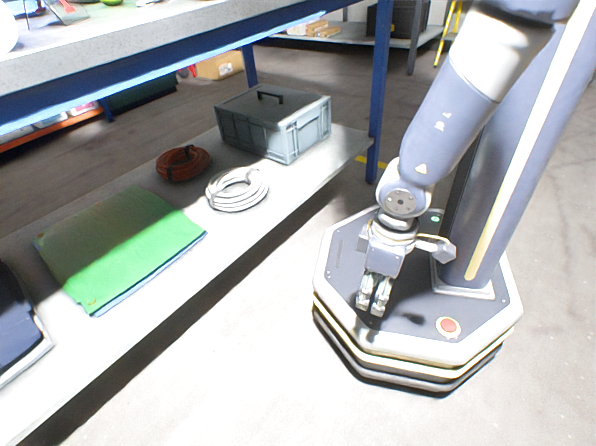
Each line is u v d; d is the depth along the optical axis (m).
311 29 2.931
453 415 0.800
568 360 0.867
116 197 1.196
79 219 1.114
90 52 0.471
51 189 1.825
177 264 0.942
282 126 1.165
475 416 0.793
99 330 0.800
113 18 0.570
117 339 0.776
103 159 2.036
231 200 1.060
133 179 1.330
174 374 0.951
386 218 0.436
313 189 1.156
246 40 0.696
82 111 2.330
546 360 0.873
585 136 1.664
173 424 0.850
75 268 0.925
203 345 1.011
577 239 1.170
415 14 2.307
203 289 1.177
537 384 0.832
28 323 0.752
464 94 0.304
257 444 0.797
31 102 0.460
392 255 0.461
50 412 0.679
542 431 0.757
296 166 1.274
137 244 0.970
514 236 1.211
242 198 1.063
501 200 0.580
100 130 2.394
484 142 0.540
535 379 0.841
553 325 0.943
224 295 1.147
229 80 2.959
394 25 2.579
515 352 0.897
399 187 0.398
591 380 0.826
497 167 0.543
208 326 1.060
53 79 0.451
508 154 0.523
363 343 0.716
